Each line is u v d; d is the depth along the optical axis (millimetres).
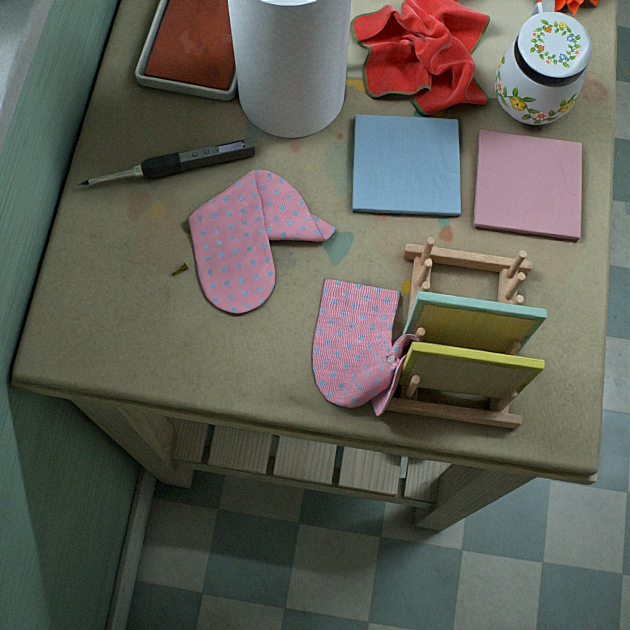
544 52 881
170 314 902
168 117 980
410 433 864
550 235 931
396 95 993
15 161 826
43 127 882
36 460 1022
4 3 743
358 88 995
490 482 1082
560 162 956
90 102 988
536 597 1650
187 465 1481
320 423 867
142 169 937
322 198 949
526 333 807
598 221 944
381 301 905
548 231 928
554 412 873
